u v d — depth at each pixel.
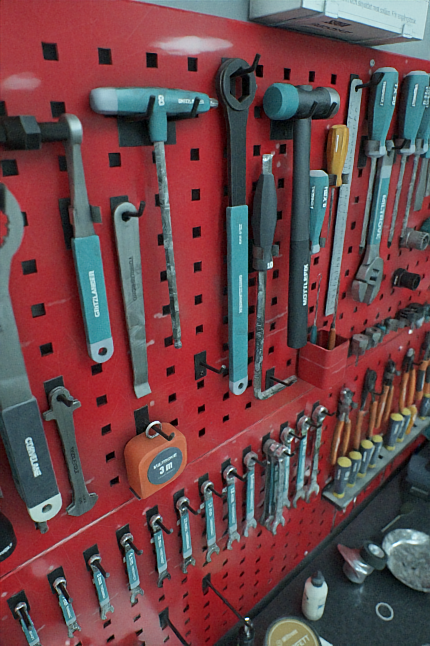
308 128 0.445
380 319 0.801
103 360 0.386
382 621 0.841
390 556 0.955
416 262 0.870
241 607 0.863
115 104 0.313
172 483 0.545
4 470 0.377
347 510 1.049
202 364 0.497
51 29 0.288
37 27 0.282
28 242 0.326
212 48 0.375
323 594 0.812
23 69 0.285
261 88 0.428
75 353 0.387
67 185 0.332
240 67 0.383
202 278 0.461
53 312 0.359
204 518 0.624
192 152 0.420
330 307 0.650
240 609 0.824
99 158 0.341
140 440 0.452
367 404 0.900
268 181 0.446
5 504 0.390
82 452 0.430
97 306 0.363
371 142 0.554
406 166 0.676
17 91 0.287
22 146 0.281
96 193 0.350
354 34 0.471
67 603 0.473
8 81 0.281
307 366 0.629
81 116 0.321
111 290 0.390
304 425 0.721
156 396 0.474
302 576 0.932
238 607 0.812
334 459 0.835
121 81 0.332
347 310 0.702
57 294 0.356
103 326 0.374
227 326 0.515
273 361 0.606
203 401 0.532
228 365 0.541
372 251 0.654
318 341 0.662
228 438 0.595
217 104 0.378
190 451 0.548
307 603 0.831
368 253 0.654
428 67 0.624
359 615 0.853
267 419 0.648
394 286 0.791
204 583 0.687
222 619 0.783
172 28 0.345
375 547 0.929
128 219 0.368
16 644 0.457
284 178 0.495
